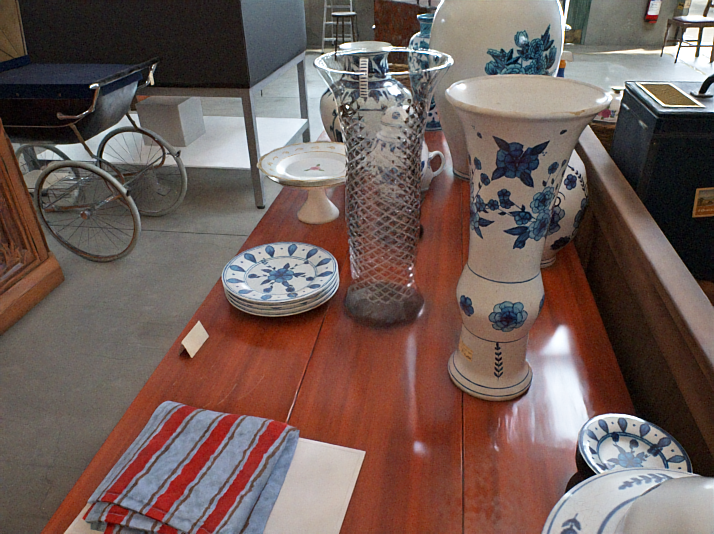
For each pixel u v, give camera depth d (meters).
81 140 2.470
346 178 1.283
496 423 0.777
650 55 6.836
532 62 1.288
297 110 5.064
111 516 0.633
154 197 3.411
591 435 0.627
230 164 3.204
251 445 0.707
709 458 0.616
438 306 1.026
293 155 1.370
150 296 2.453
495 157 0.634
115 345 2.159
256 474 0.662
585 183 1.039
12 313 2.279
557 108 0.695
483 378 0.812
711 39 7.703
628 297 0.906
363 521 0.652
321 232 1.297
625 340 0.908
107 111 2.505
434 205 1.410
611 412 0.789
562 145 0.616
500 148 0.622
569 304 1.020
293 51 3.495
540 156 0.618
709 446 0.598
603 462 0.607
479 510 0.660
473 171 0.679
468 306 0.761
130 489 0.658
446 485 0.691
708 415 0.604
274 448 0.697
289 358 0.909
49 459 1.687
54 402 1.897
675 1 7.158
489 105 0.716
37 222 2.443
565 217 1.029
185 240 2.906
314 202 1.338
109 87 2.412
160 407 0.778
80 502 0.684
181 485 0.662
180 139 3.475
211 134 3.715
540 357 0.895
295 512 0.662
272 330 0.976
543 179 0.640
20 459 1.690
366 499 0.677
